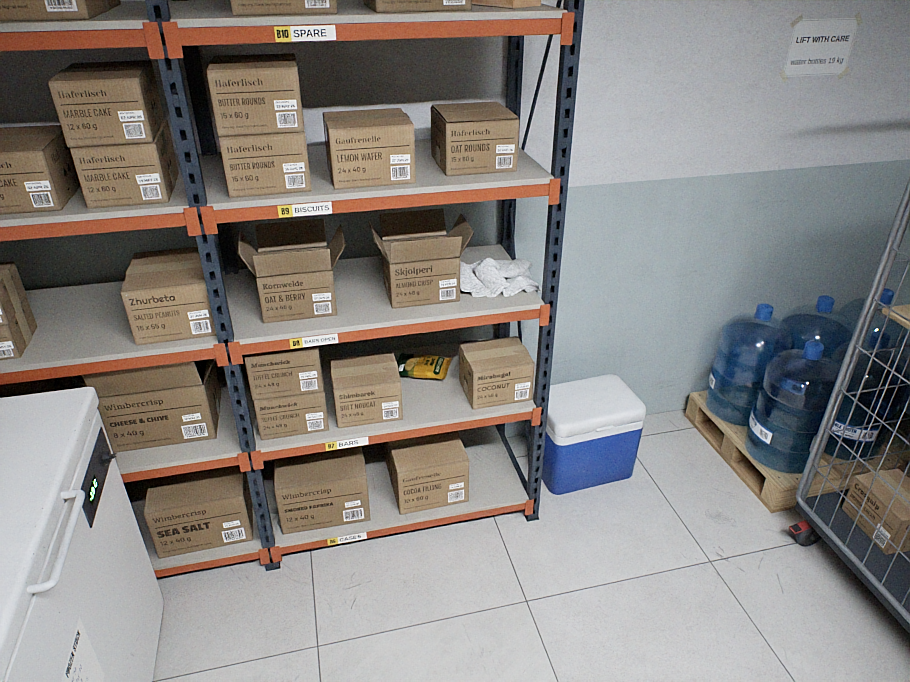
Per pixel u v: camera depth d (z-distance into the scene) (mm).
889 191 2680
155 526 2089
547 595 2178
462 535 2392
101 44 1390
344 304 1972
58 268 2048
